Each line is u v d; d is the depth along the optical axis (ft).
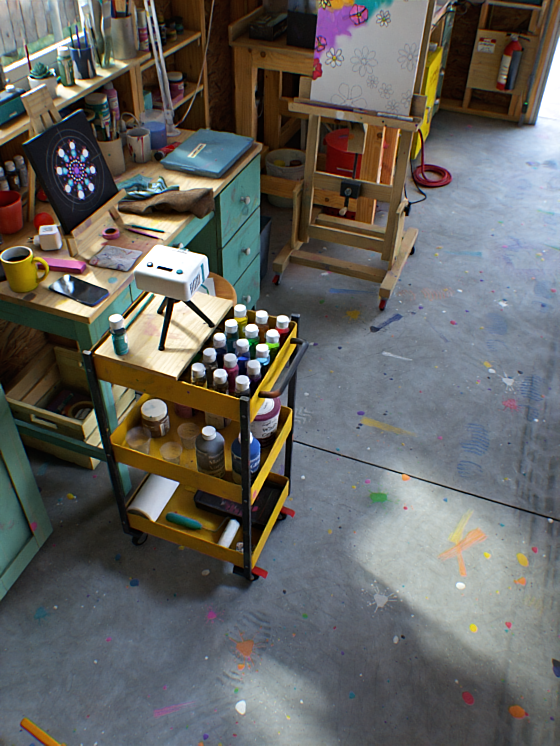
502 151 13.988
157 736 5.372
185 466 5.788
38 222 6.306
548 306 9.897
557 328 9.505
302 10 9.743
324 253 10.840
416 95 8.362
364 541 6.804
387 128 11.363
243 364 5.097
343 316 9.601
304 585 6.421
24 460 5.771
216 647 5.944
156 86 9.679
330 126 11.917
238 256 8.292
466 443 7.831
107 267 5.942
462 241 11.220
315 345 9.101
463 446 7.795
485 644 6.010
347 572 6.536
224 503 6.676
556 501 7.224
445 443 7.824
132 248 6.211
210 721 5.470
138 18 8.323
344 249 10.944
